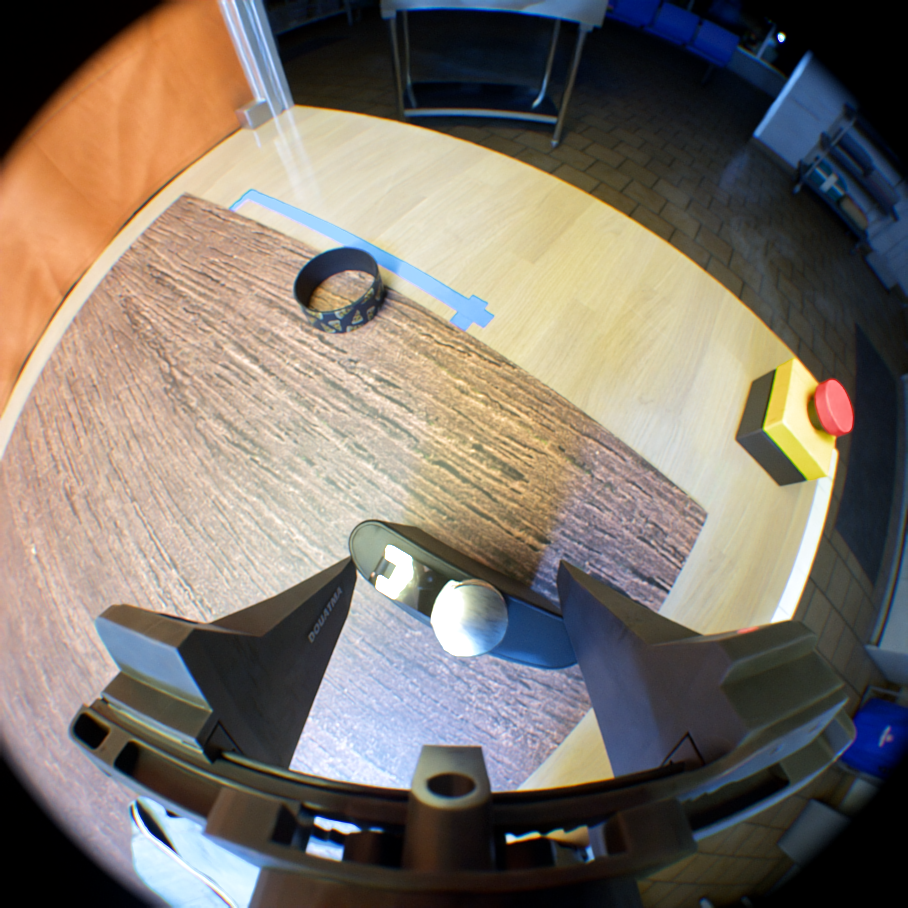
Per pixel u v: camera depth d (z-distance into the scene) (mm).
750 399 219
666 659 56
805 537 206
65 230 196
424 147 281
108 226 252
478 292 239
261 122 304
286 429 214
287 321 230
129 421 214
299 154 283
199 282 241
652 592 195
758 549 202
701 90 1786
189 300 237
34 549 187
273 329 229
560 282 243
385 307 232
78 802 120
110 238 265
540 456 212
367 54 1635
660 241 258
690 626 192
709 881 544
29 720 138
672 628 68
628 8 1475
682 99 1622
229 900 112
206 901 102
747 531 205
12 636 161
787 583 196
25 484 200
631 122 1392
